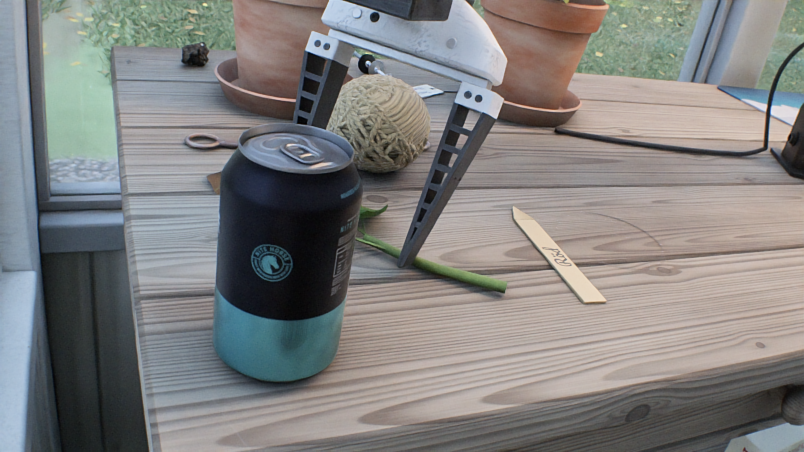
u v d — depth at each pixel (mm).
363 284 394
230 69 641
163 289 352
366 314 365
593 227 508
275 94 591
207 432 275
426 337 357
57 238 794
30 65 722
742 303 446
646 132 747
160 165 474
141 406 969
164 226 406
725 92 1002
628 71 4449
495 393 327
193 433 273
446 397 319
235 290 281
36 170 780
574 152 646
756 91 1049
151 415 279
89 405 935
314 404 300
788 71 5626
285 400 299
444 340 357
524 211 512
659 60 4847
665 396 364
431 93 721
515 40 662
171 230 403
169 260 376
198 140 522
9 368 577
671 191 603
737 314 432
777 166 731
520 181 561
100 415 952
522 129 678
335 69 413
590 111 778
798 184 696
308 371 301
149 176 457
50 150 2258
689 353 384
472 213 493
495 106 382
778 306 451
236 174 266
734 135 807
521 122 690
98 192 842
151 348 312
